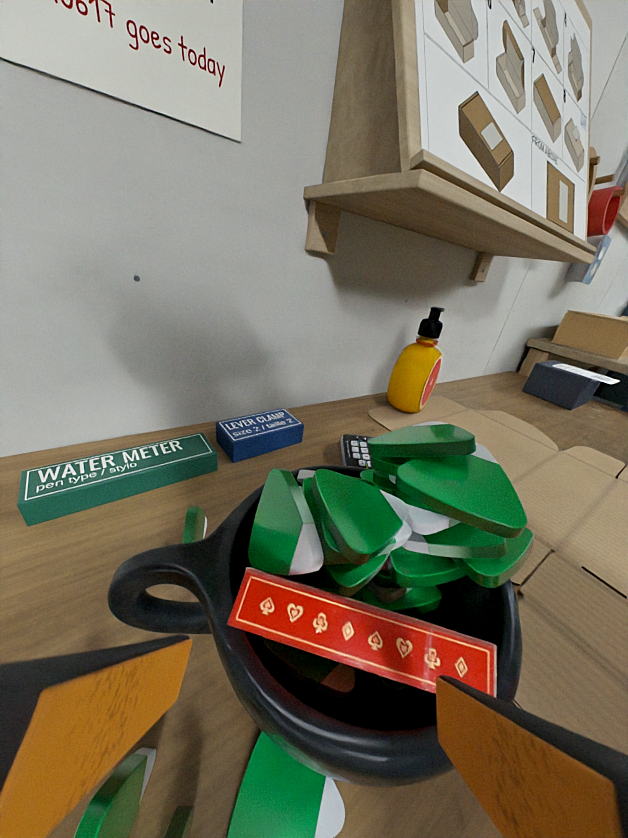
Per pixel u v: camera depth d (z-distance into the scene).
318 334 0.439
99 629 0.173
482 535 0.138
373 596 0.163
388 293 0.479
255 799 0.123
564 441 0.502
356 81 0.275
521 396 0.686
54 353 0.277
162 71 0.229
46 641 0.164
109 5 0.201
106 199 0.248
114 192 0.249
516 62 0.300
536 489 0.360
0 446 0.286
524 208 0.308
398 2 0.206
